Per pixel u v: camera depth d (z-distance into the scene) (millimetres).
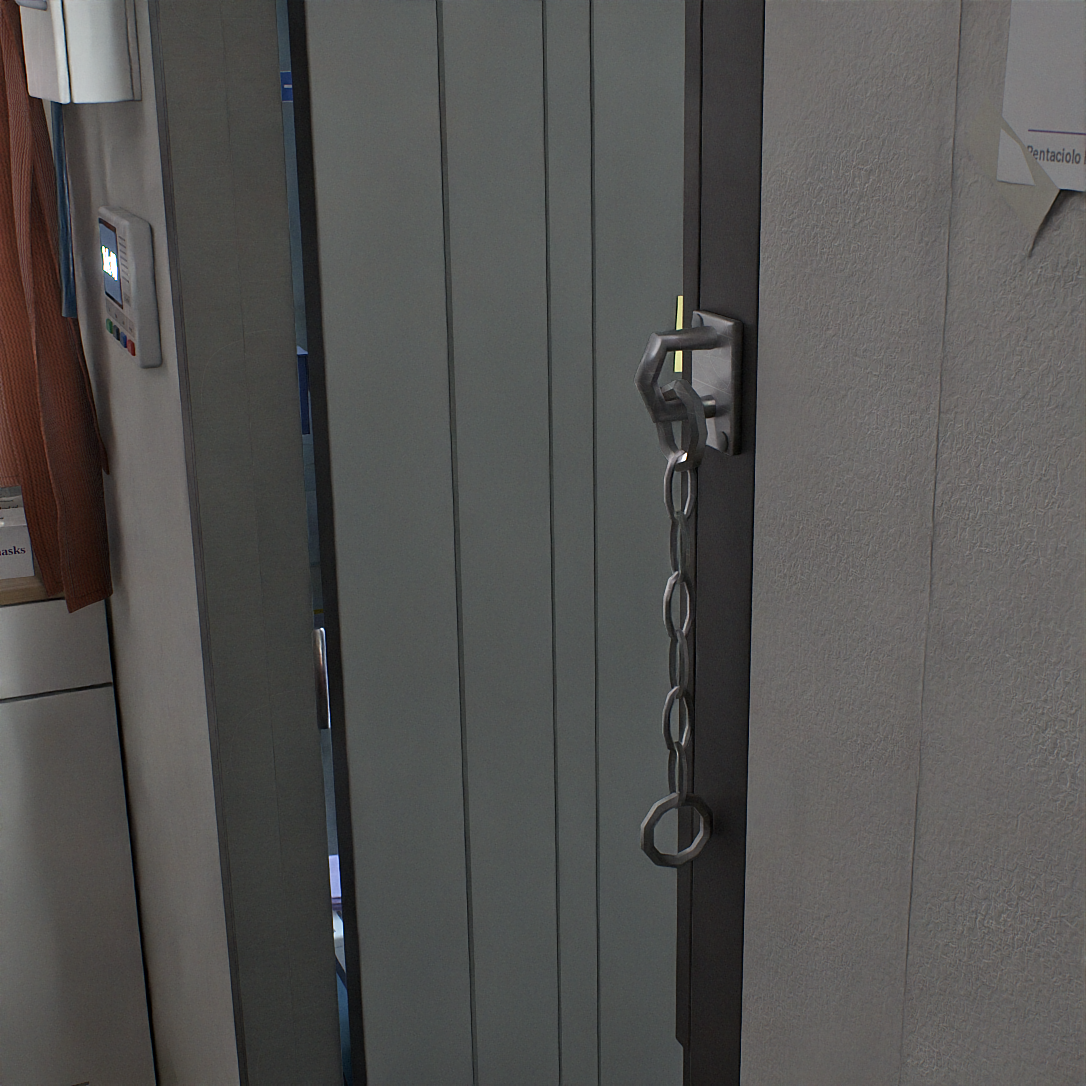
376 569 1529
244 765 1569
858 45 438
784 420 500
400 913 1643
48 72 1501
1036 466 393
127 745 2271
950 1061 461
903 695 458
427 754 1609
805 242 475
